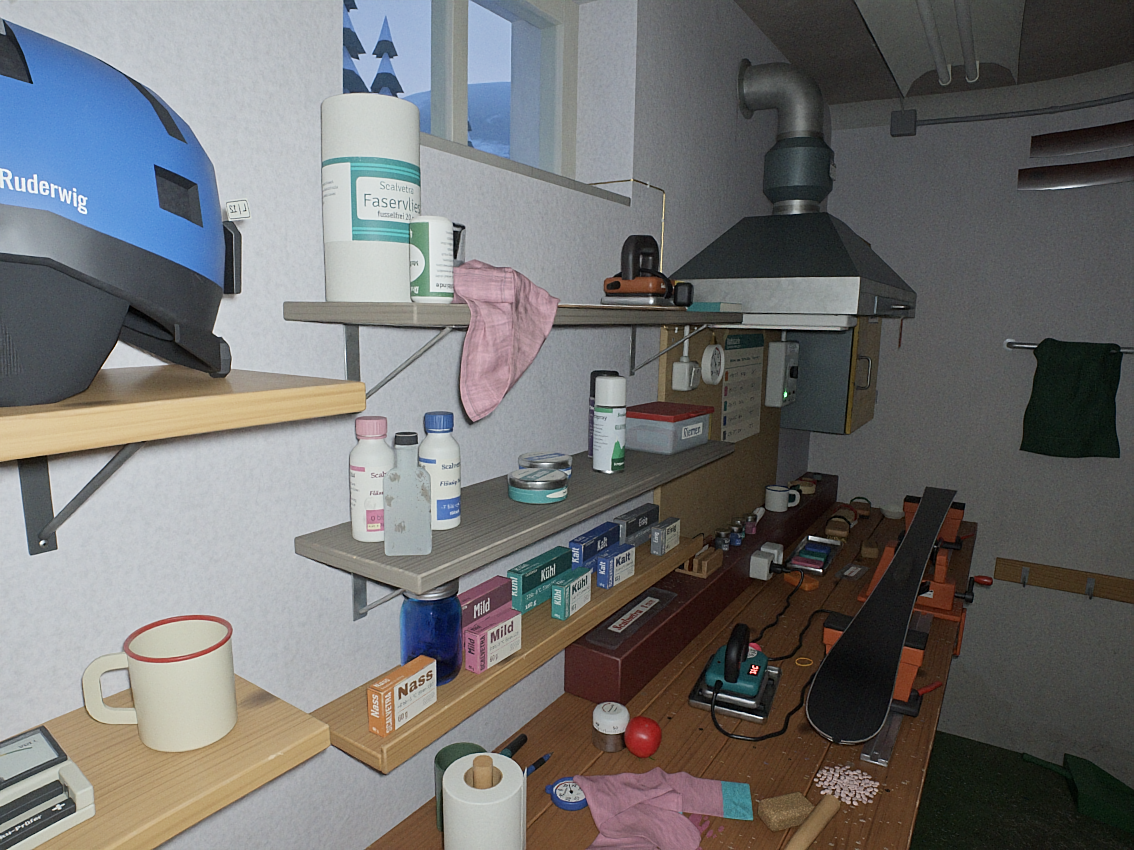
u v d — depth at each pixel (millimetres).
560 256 1161
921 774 1069
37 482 547
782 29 1840
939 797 2237
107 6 558
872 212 2540
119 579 618
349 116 666
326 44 741
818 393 2276
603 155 1366
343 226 685
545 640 980
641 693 1315
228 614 717
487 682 872
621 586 1177
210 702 545
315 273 764
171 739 532
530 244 1088
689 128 1530
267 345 724
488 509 892
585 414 1285
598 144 1369
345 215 682
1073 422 2160
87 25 548
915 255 2479
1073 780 2237
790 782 1059
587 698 1284
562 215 1153
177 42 607
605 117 1354
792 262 1416
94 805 464
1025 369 2328
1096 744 2340
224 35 643
